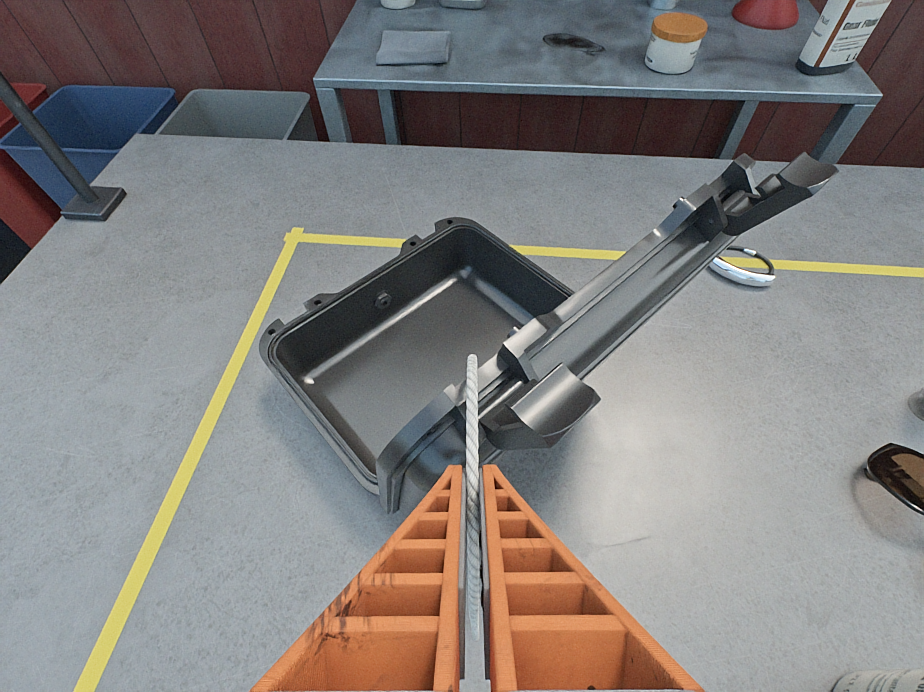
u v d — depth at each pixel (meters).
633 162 0.715
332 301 0.478
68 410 0.490
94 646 0.370
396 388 0.494
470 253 0.566
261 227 0.647
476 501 0.133
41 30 1.458
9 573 0.402
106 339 0.542
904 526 0.409
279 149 0.753
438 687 0.066
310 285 0.584
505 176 0.702
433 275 0.559
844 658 0.356
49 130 1.446
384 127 1.532
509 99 1.491
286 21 1.371
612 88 0.937
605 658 0.078
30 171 1.369
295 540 0.412
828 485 0.431
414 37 1.061
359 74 0.984
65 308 0.570
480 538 0.112
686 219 0.241
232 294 0.578
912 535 0.405
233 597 0.388
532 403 0.152
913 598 0.378
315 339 0.486
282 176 0.712
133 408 0.490
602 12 1.136
